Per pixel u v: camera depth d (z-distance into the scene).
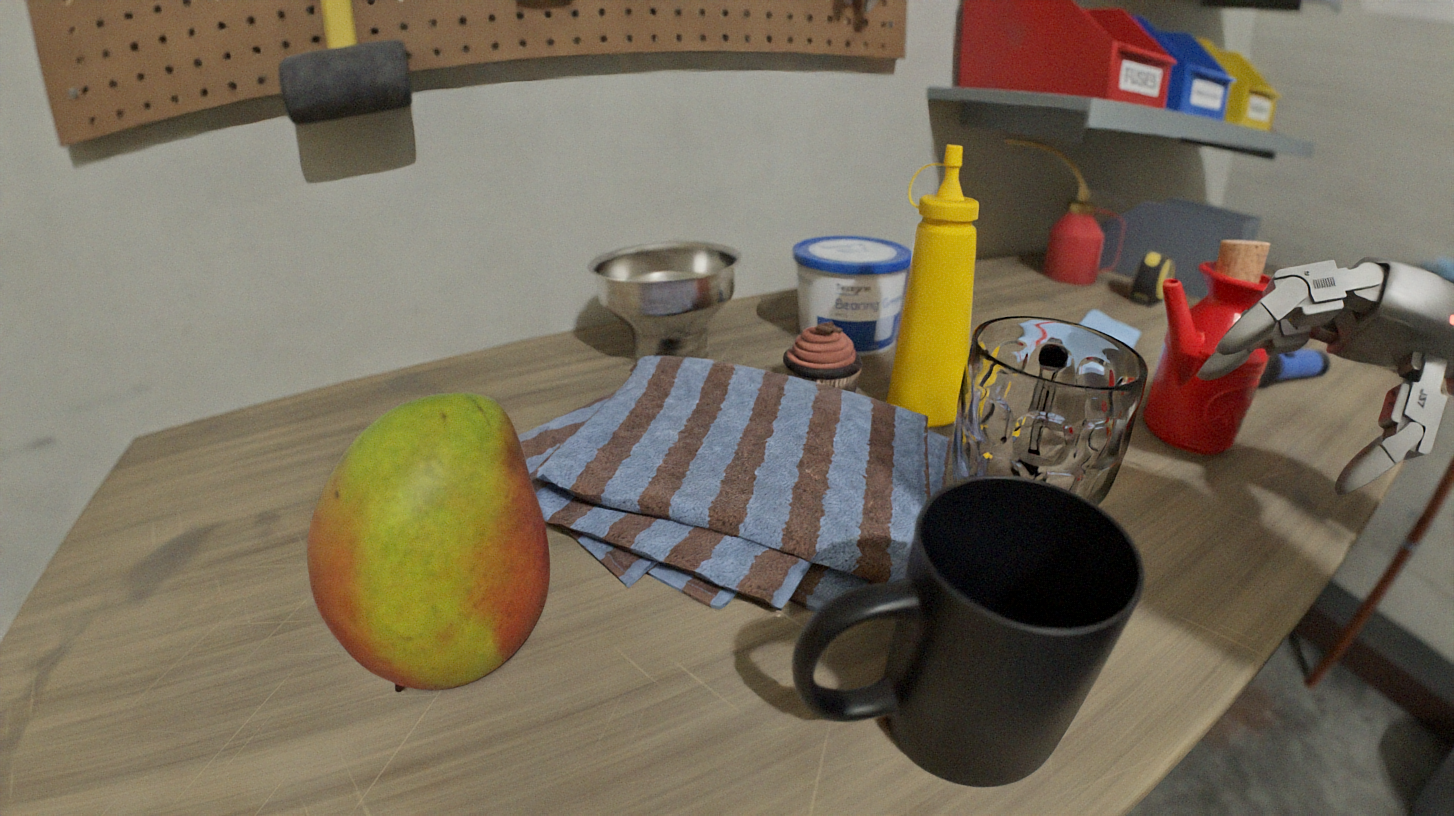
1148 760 0.211
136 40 0.321
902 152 0.738
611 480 0.343
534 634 0.286
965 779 0.208
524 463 0.251
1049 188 0.894
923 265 0.402
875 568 0.305
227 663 0.253
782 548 0.311
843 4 0.587
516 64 0.500
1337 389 0.503
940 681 0.193
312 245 0.485
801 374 0.461
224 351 0.481
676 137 0.603
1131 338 0.587
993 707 0.183
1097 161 0.921
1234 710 1.060
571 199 0.584
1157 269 0.681
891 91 0.690
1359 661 1.057
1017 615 0.255
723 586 0.296
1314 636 1.164
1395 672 0.974
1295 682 1.089
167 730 0.213
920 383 0.436
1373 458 0.240
